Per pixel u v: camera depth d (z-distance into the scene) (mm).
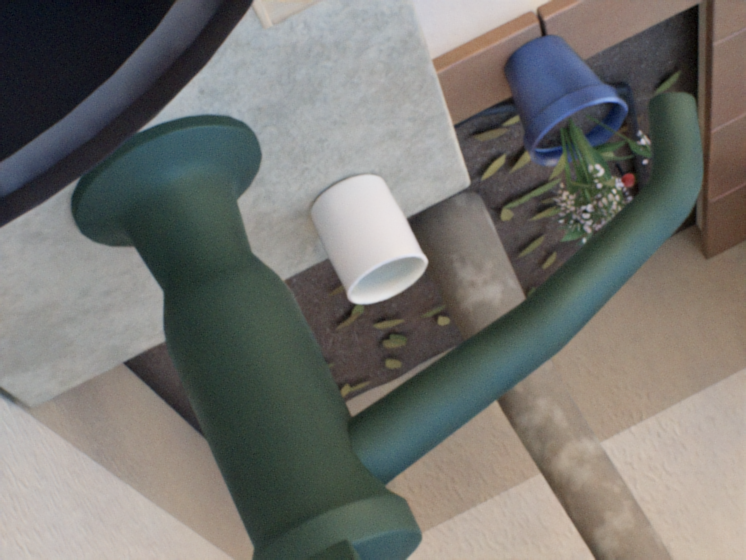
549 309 1208
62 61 466
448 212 2276
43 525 1492
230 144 1297
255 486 1178
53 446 1678
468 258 2253
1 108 473
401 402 1202
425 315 2616
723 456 2694
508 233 2489
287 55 1254
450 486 2765
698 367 2755
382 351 2706
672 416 2735
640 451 2724
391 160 1485
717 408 2725
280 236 1521
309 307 2406
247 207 1443
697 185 1238
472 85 1891
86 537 1624
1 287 1372
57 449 1688
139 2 450
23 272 1367
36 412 1678
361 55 1302
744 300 2781
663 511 2682
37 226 1312
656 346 2782
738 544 2639
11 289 1383
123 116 470
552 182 2374
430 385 1203
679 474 2698
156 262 1278
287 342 1220
